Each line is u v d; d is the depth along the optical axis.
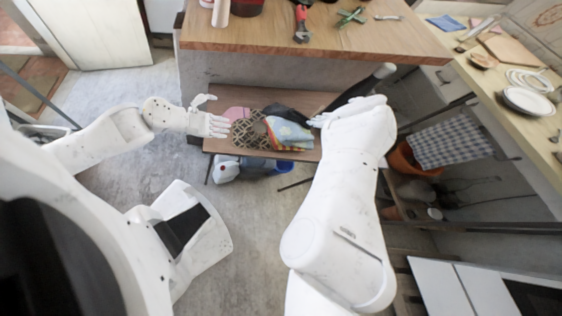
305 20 0.507
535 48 0.816
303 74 0.691
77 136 0.293
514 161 0.635
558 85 0.719
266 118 0.644
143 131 0.331
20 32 2.223
